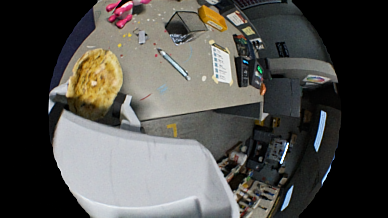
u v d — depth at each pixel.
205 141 1.650
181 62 0.240
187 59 0.250
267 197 0.768
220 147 1.974
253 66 0.474
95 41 0.076
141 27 0.148
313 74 0.274
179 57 0.234
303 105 1.691
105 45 0.104
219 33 0.327
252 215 0.545
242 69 0.390
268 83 0.807
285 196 1.161
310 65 0.237
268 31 1.096
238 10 0.246
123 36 0.127
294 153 1.960
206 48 0.289
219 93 0.349
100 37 0.082
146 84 0.194
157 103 0.216
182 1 0.186
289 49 0.868
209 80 0.311
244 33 0.472
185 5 0.200
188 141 0.063
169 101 0.235
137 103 0.187
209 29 0.289
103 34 0.085
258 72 0.527
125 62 0.153
